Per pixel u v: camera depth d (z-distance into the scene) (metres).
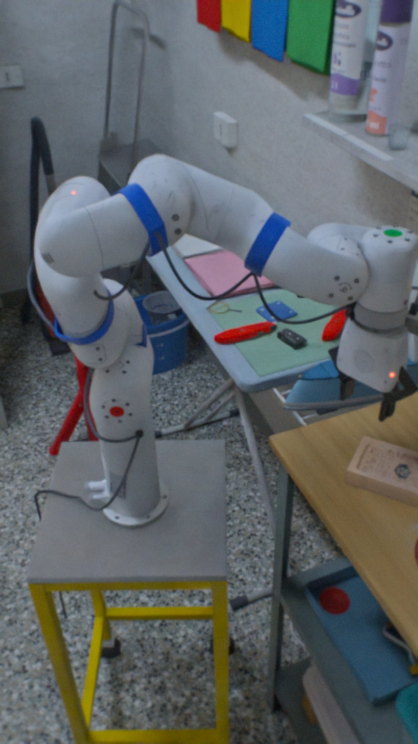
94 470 1.302
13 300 3.302
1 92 2.770
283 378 1.386
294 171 1.802
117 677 1.781
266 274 0.873
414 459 1.082
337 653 1.292
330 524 1.015
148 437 1.105
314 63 1.445
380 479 1.043
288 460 1.122
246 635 1.868
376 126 1.266
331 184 1.641
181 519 1.199
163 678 1.777
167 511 1.215
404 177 1.133
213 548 1.146
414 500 1.029
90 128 2.986
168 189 0.782
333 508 1.037
